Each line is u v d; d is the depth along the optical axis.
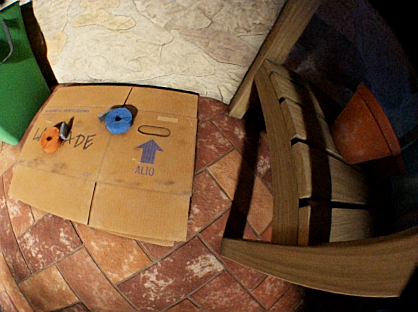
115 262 0.315
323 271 0.091
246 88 0.420
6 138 0.288
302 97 0.258
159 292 0.304
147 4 0.229
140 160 0.382
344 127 0.188
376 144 0.121
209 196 0.429
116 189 0.344
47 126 0.362
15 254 0.219
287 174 0.211
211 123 0.528
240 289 0.334
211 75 0.473
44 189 0.298
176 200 0.361
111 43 0.351
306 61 0.305
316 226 0.145
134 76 0.500
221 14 0.250
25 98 0.320
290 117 0.217
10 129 0.291
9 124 0.279
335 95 0.368
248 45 0.330
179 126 0.441
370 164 0.231
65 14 0.189
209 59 0.410
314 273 0.101
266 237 0.409
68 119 0.386
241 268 0.361
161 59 0.424
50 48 0.298
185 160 0.404
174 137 0.424
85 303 0.238
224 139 0.512
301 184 0.176
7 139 0.295
